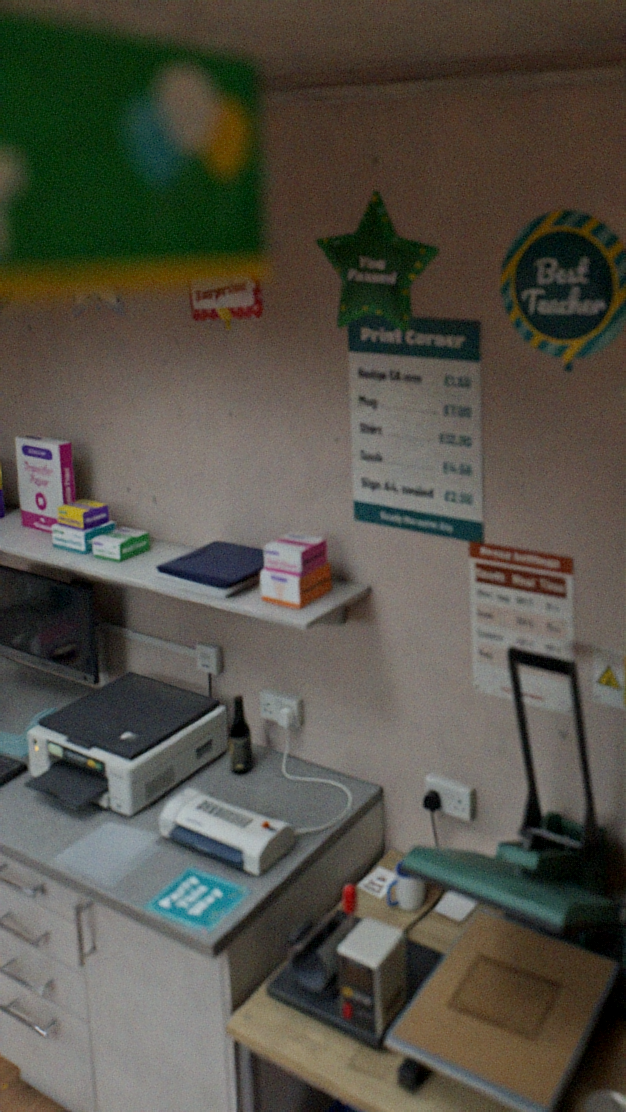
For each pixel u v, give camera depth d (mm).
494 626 2297
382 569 2445
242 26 1802
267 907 2139
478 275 2195
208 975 2068
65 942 2311
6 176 593
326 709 2603
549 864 1948
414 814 2501
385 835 2559
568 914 1707
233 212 772
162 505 2811
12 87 594
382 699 2502
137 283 689
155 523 2836
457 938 2074
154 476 2811
